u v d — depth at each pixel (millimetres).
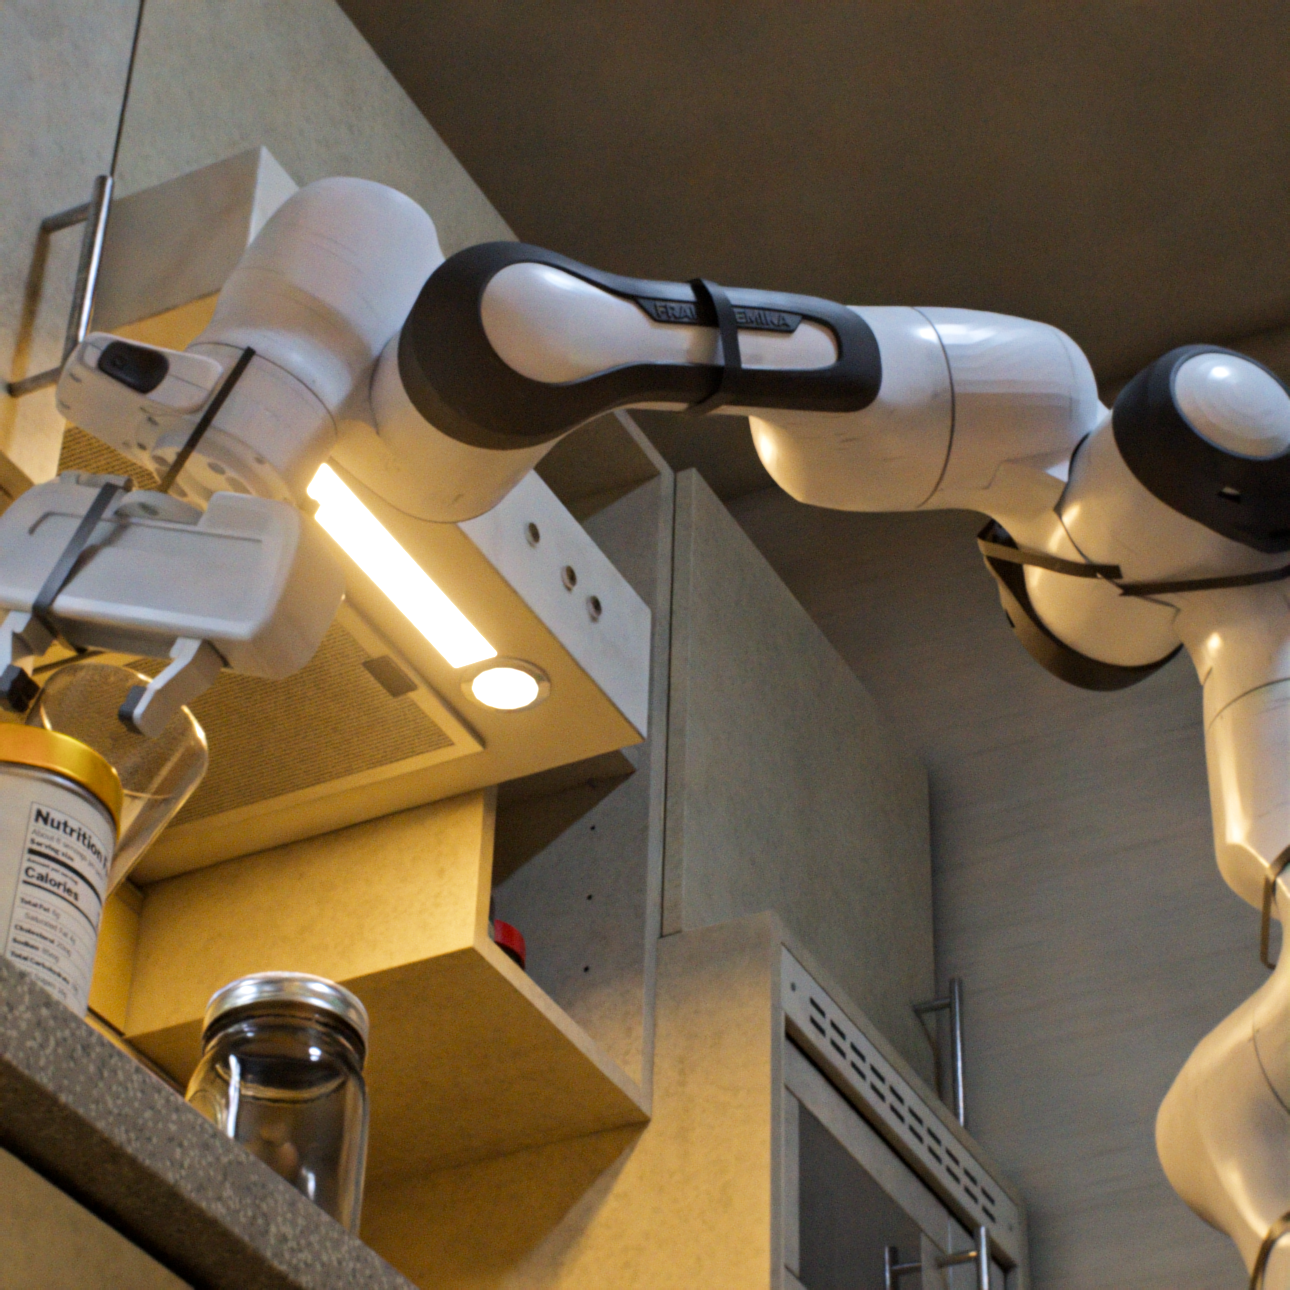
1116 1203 2704
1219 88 2923
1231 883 1652
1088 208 3045
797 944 2427
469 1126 2356
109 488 1560
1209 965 2791
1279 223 3054
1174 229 3064
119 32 2021
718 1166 2289
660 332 1570
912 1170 2670
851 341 1635
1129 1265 2666
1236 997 2760
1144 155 2990
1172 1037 2768
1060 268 3110
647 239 3095
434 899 2202
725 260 3114
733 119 2969
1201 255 3091
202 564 1517
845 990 2699
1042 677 3059
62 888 1222
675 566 2654
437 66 2929
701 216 3068
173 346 1887
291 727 2174
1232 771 1651
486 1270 2337
